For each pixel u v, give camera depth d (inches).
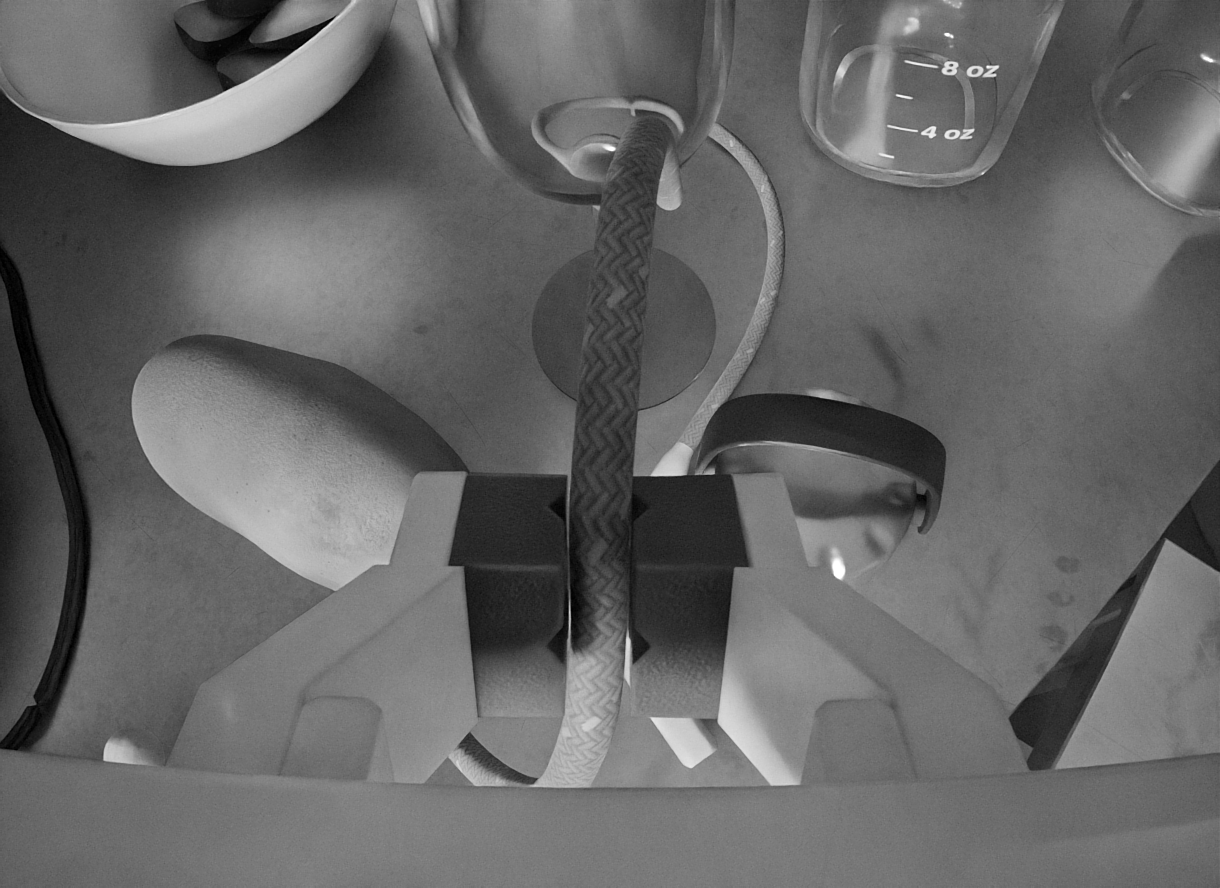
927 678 2.74
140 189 14.13
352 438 9.71
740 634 3.34
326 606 3.06
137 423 10.68
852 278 12.69
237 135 12.08
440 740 3.42
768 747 3.35
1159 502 11.40
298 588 11.92
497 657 3.50
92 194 14.20
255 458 9.70
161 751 7.30
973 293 12.50
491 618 3.41
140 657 11.77
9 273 13.69
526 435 12.33
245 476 9.76
